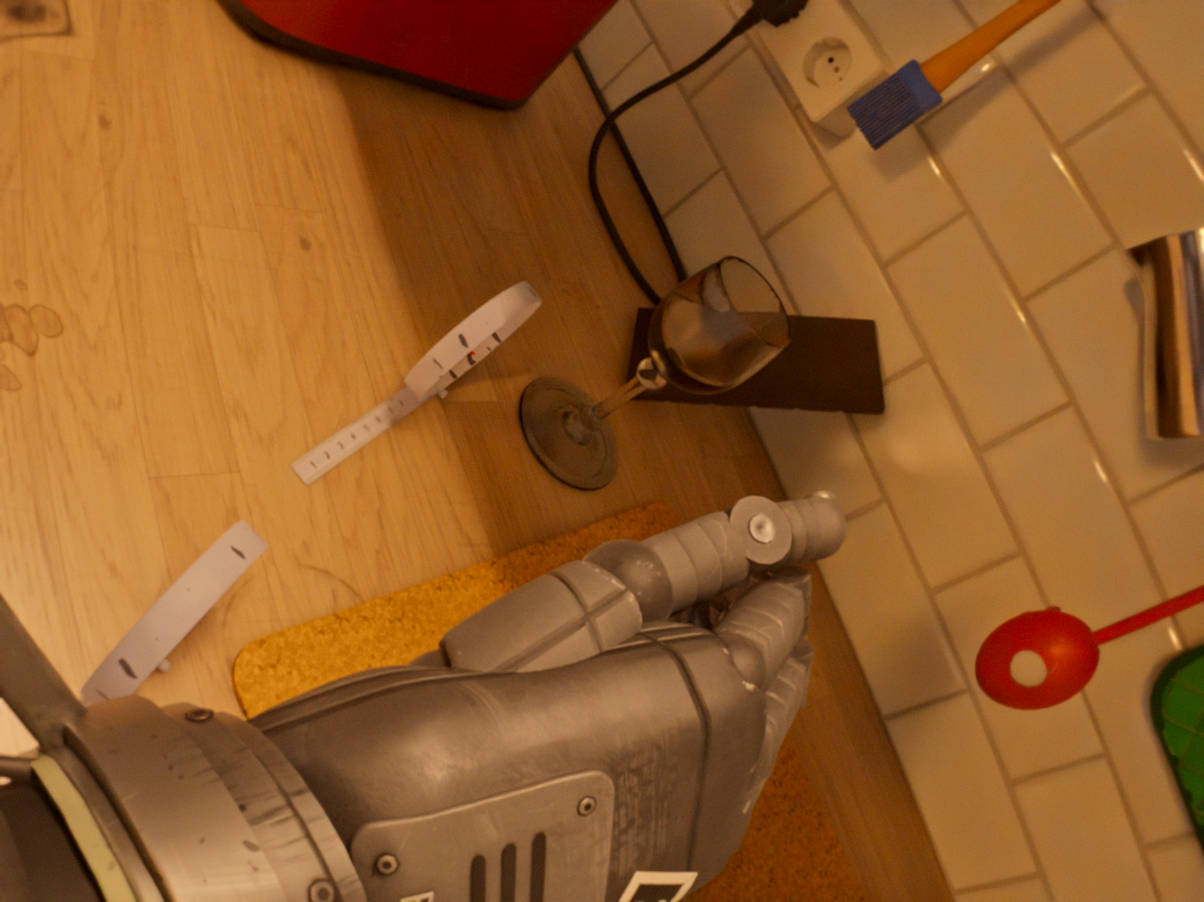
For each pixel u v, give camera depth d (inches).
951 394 22.61
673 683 5.18
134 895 2.96
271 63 19.15
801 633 6.95
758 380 22.46
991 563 21.99
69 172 13.92
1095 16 19.12
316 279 17.16
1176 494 18.63
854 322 23.77
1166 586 18.81
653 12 28.71
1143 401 19.14
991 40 18.79
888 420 23.82
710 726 5.17
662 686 5.14
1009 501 21.56
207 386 14.25
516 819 4.41
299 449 15.04
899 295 23.49
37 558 10.87
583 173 27.00
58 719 3.56
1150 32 18.18
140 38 16.49
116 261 13.94
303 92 19.49
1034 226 20.77
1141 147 18.70
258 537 10.78
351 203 18.93
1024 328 21.12
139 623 8.91
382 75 21.55
